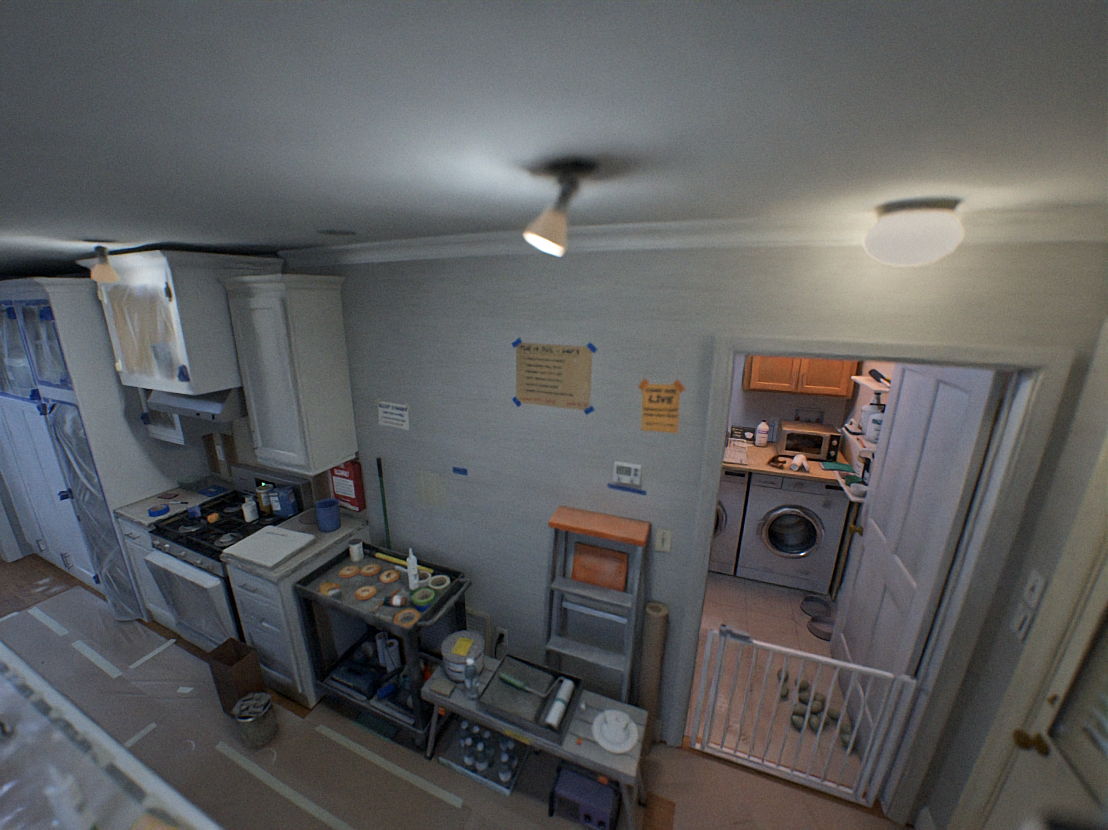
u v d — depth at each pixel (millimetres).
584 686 2270
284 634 2160
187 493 2921
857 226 1312
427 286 2034
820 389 3272
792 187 996
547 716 1725
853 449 3214
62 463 2819
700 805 1851
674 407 1719
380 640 2384
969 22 380
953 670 1526
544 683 1907
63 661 2553
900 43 418
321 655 2252
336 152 763
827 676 2509
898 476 2032
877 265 1343
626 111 604
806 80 501
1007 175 837
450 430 2190
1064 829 355
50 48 412
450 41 432
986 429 1426
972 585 1449
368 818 1799
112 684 2409
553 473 2015
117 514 2645
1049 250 1168
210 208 1185
